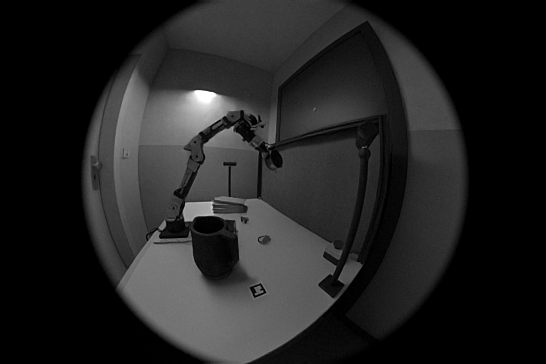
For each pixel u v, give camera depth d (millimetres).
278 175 871
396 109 260
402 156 273
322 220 499
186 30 353
